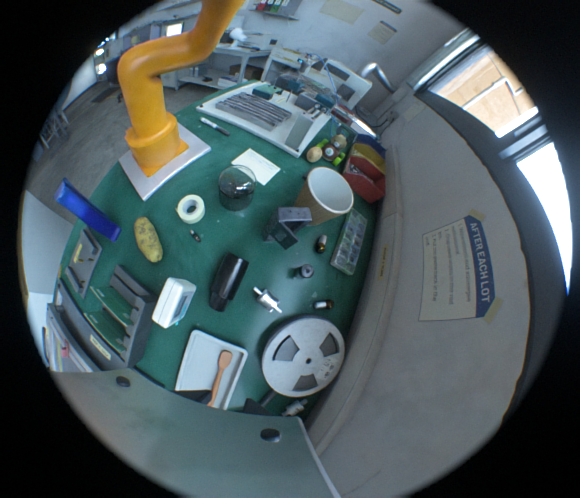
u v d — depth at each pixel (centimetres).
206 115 34.5
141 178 22.9
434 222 27.2
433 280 22.1
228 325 25.2
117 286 16.2
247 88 43.3
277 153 39.7
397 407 12.7
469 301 13.3
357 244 40.8
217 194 30.6
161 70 7.9
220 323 24.7
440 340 14.9
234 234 30.1
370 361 23.0
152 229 21.6
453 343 12.4
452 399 6.2
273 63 96.8
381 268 34.0
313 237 36.8
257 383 23.4
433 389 10.2
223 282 22.9
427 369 13.7
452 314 15.3
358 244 40.7
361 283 38.9
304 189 28.3
